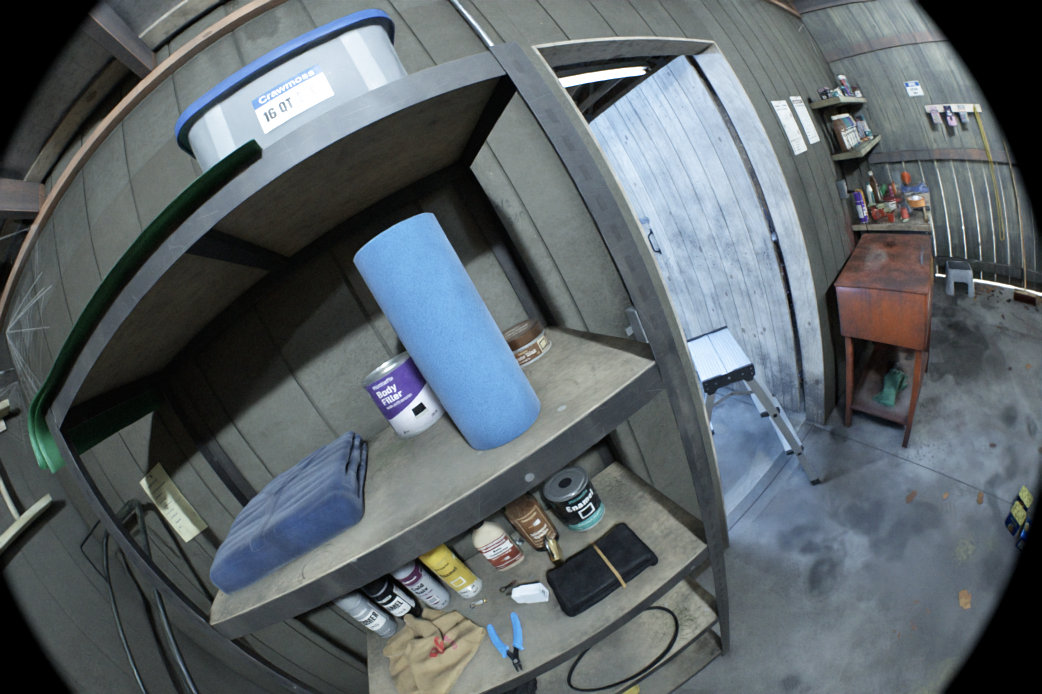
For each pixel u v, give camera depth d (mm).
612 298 825
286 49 247
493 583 716
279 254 527
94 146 278
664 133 1445
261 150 238
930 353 1009
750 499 1391
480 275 724
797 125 1007
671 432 964
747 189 1222
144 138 378
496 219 690
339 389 677
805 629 670
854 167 1294
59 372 160
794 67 983
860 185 1342
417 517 361
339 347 664
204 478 597
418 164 547
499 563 725
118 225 409
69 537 307
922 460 727
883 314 833
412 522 356
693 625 677
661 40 743
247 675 682
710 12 771
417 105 331
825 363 1286
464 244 702
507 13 600
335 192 451
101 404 298
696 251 1813
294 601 320
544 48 660
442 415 612
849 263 1066
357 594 643
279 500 449
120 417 360
